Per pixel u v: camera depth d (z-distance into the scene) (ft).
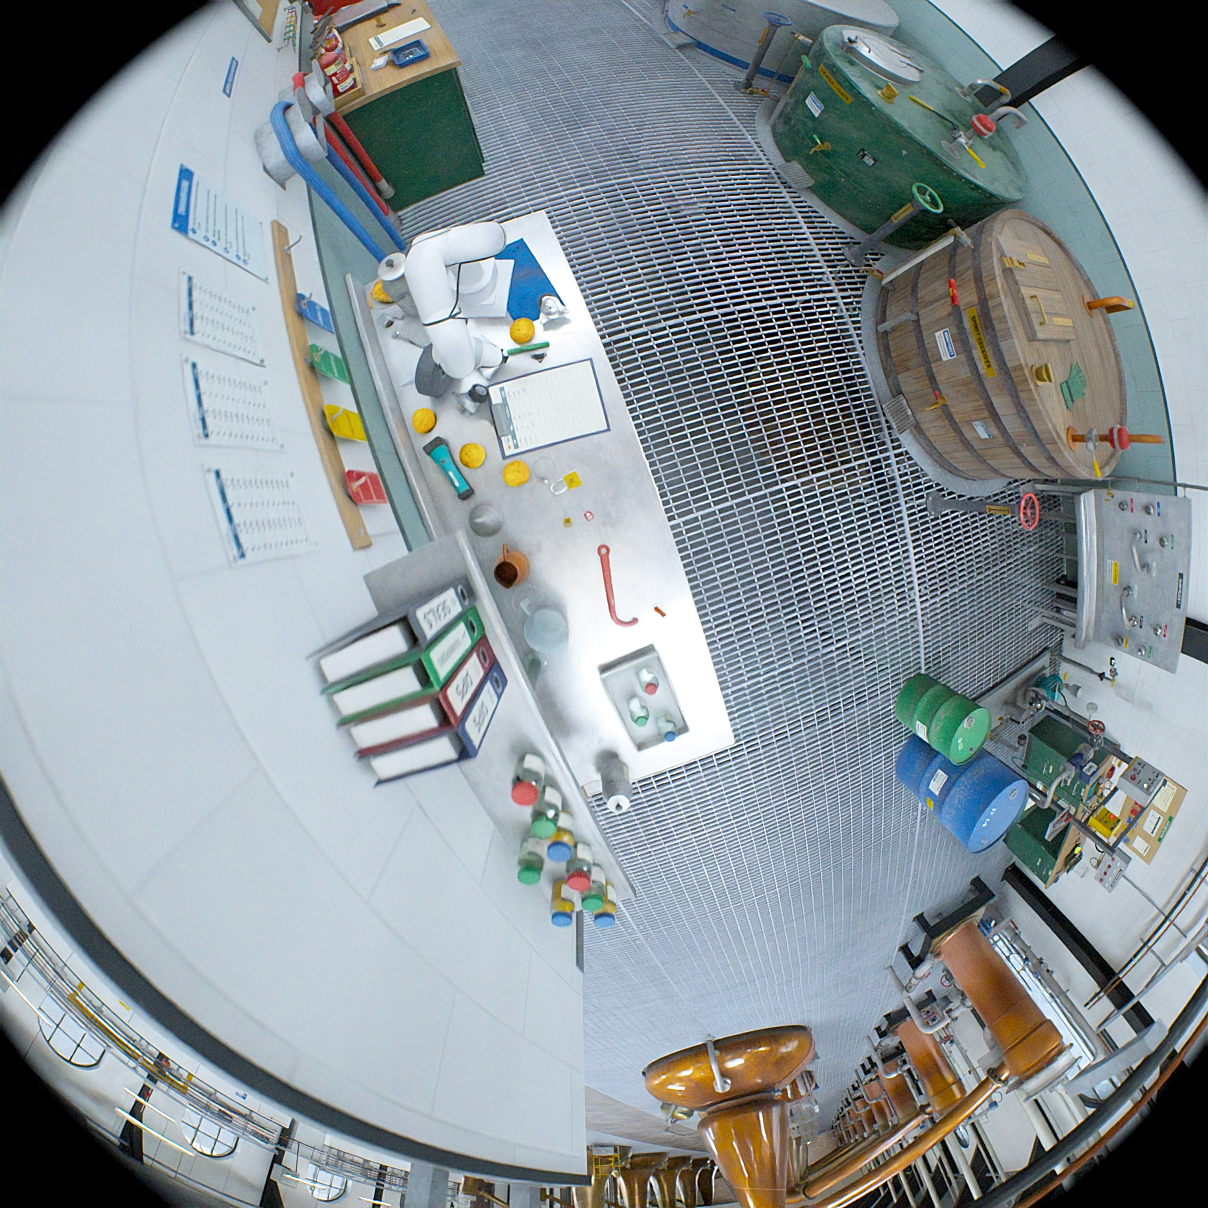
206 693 1.023
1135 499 3.954
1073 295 2.991
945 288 4.047
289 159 1.361
